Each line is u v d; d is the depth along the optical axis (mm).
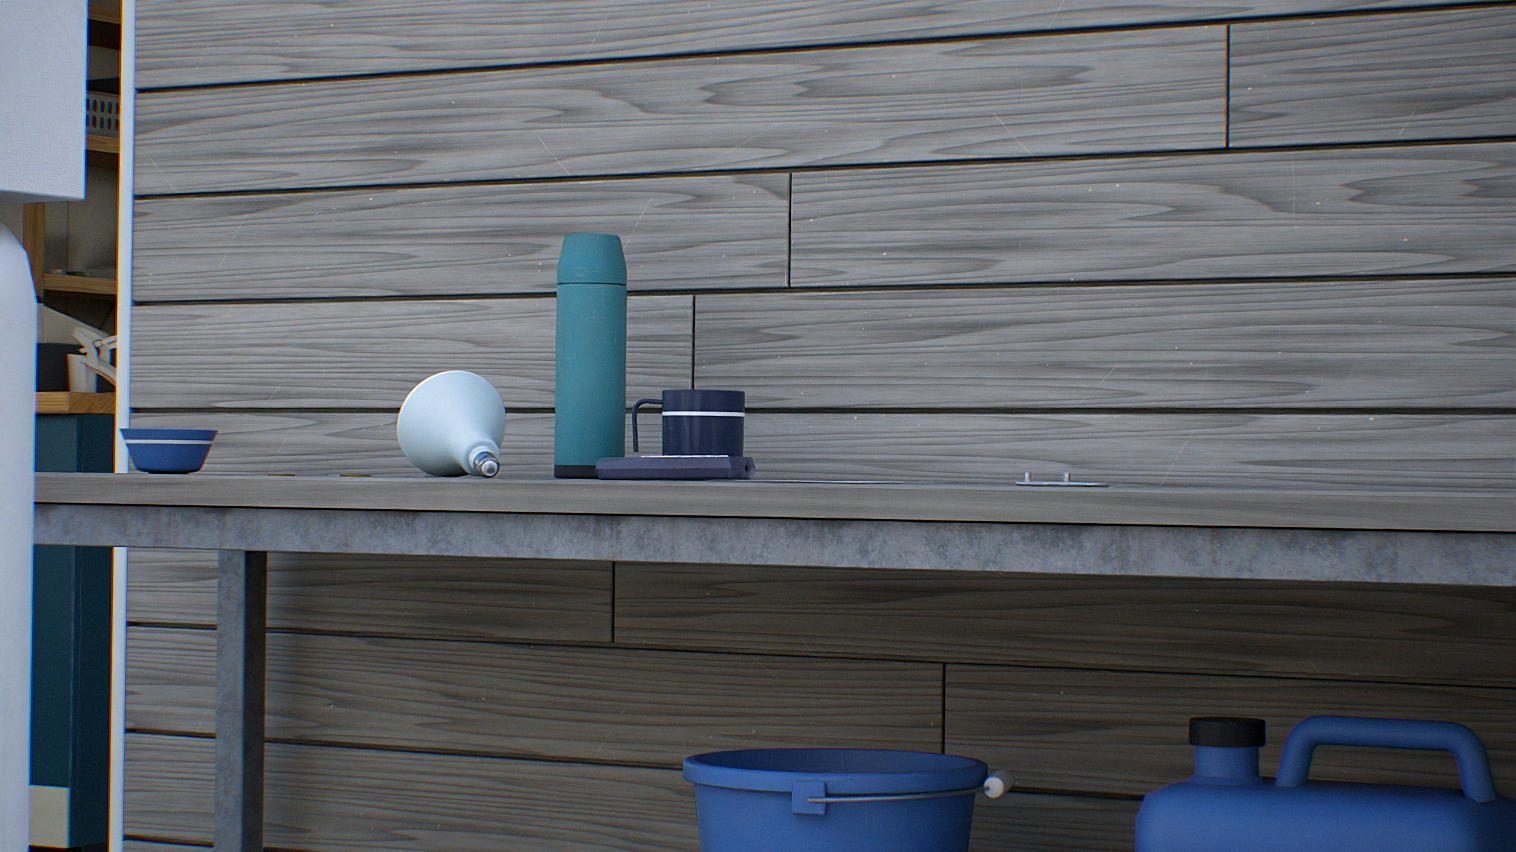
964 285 3281
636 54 3464
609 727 3463
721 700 3393
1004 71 3243
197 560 3756
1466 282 2996
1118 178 3177
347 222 3657
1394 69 3036
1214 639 3114
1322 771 3056
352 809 3634
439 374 3116
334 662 3652
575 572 3489
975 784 2927
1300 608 3071
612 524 2828
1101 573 2591
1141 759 3150
